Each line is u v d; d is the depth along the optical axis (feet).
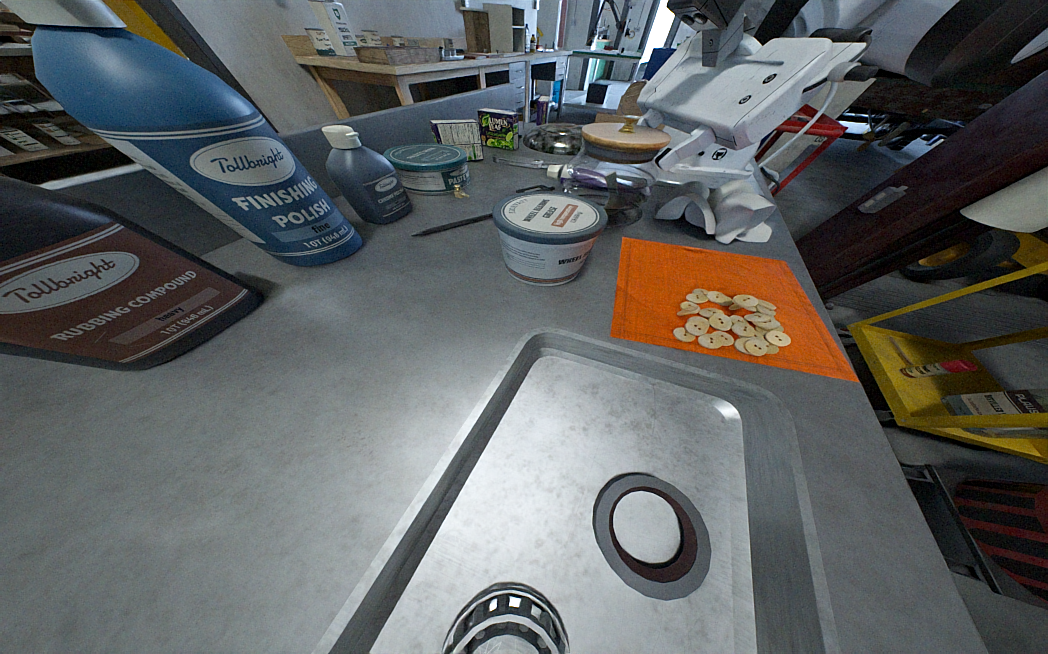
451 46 7.060
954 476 2.521
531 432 0.534
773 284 0.919
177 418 0.525
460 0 7.528
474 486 0.467
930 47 0.647
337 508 0.443
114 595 0.366
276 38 4.574
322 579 0.387
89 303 0.467
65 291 0.440
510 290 0.832
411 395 0.583
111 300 0.488
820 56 0.559
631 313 0.786
